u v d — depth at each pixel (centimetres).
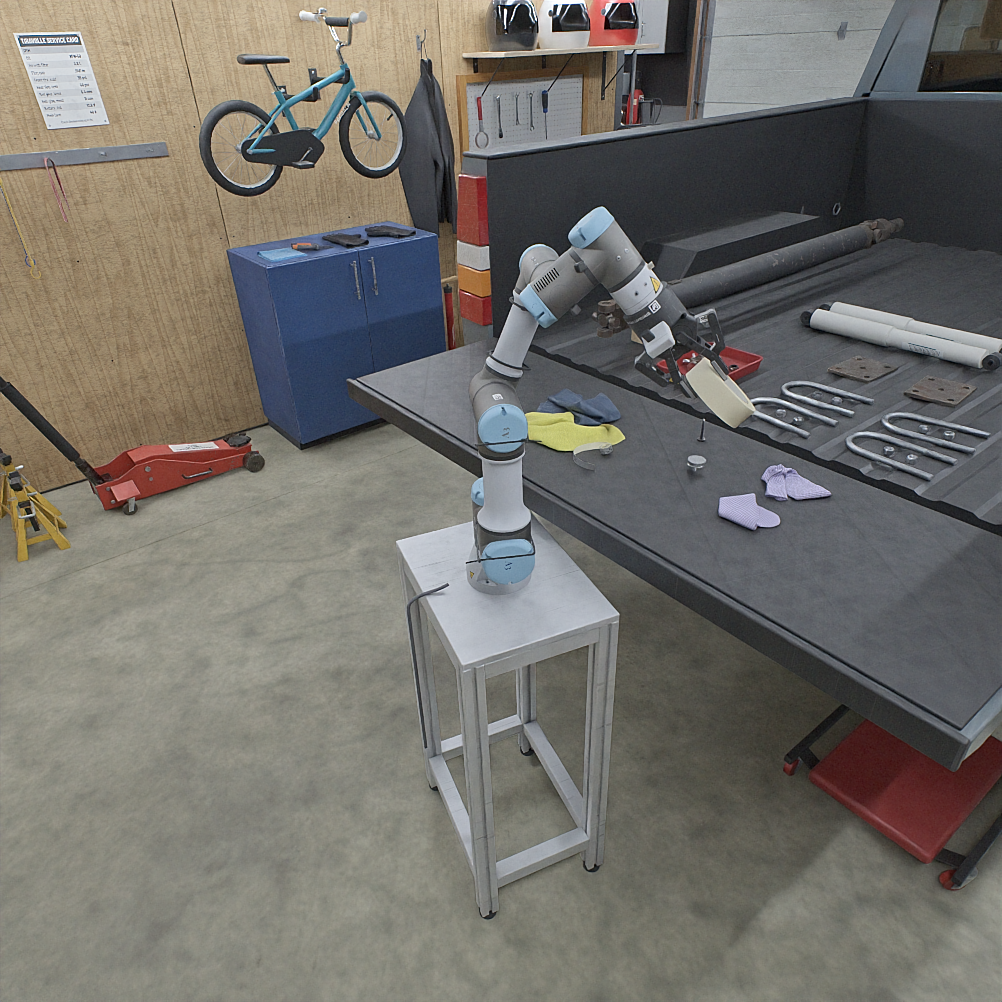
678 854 178.8
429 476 338.2
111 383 333.8
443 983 156.4
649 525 139.0
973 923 164.1
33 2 268.3
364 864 179.2
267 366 354.8
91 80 286.6
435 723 182.6
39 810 195.6
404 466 347.0
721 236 260.6
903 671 105.7
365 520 308.4
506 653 126.9
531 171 217.2
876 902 168.2
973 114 281.9
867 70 311.5
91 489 337.7
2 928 170.1
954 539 132.3
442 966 159.2
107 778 203.2
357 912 169.5
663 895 170.5
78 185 297.1
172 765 205.9
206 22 302.4
